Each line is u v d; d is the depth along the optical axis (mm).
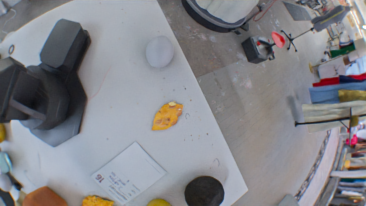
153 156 255
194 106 321
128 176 220
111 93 263
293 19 2654
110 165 214
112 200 184
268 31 1863
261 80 1469
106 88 262
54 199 101
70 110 210
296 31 2481
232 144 1113
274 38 1180
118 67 284
